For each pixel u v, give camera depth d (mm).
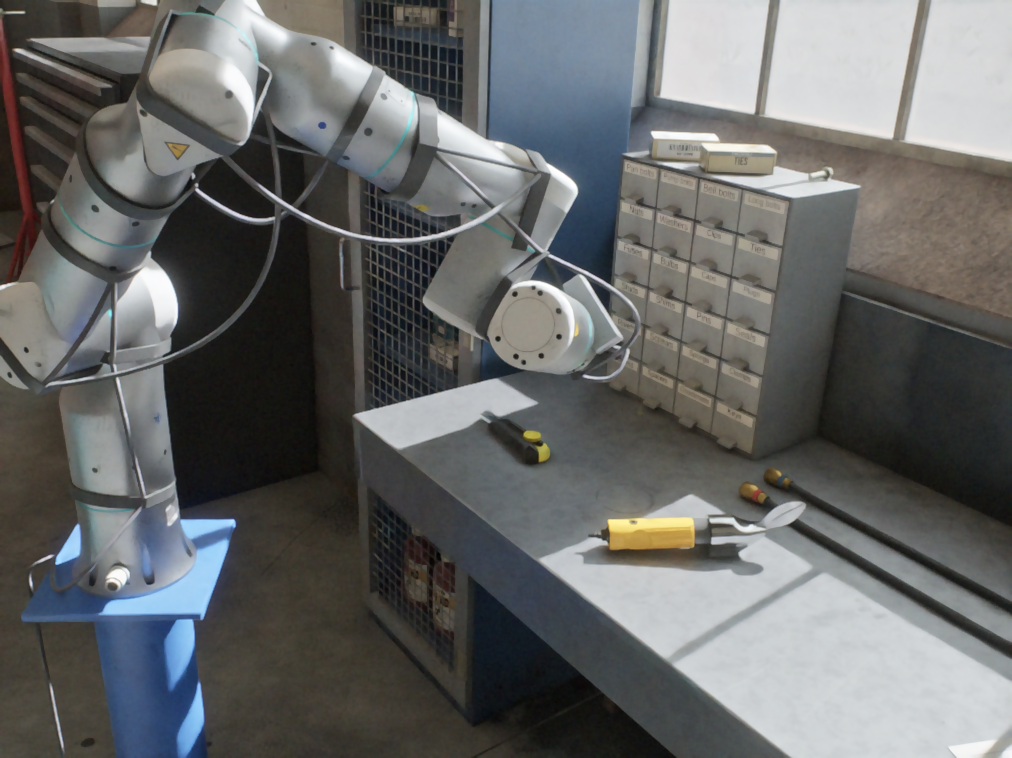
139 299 1161
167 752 1392
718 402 1619
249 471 3173
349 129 964
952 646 1164
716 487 1498
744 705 1060
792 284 1481
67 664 2402
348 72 957
